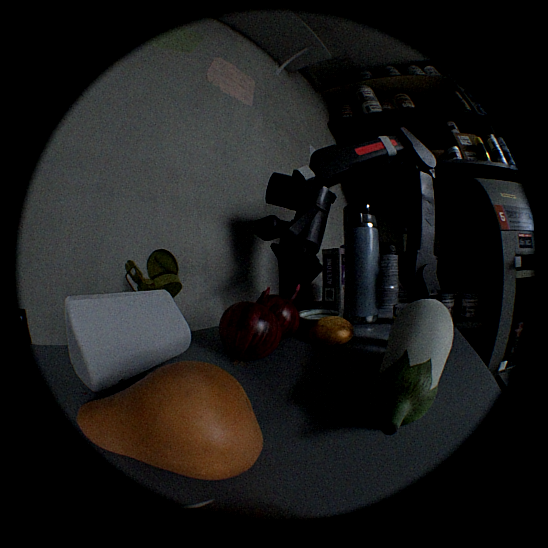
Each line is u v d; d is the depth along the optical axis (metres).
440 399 0.083
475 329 0.466
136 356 0.126
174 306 0.214
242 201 0.445
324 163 0.297
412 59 0.506
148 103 0.214
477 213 0.568
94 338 0.093
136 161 0.231
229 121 0.397
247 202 0.459
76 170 0.140
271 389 0.152
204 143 0.345
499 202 0.351
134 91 0.176
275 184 0.309
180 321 0.206
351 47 0.665
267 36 0.400
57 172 0.108
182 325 0.205
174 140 0.285
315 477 0.050
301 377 0.174
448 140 0.717
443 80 0.430
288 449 0.076
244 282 0.447
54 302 0.124
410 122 0.829
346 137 1.212
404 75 0.633
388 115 0.843
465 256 0.849
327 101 1.222
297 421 0.105
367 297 0.350
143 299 0.174
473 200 0.586
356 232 0.363
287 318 0.271
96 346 0.091
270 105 0.544
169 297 0.217
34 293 0.091
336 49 0.737
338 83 1.192
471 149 0.534
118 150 0.197
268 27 0.331
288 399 0.135
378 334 0.286
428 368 0.078
